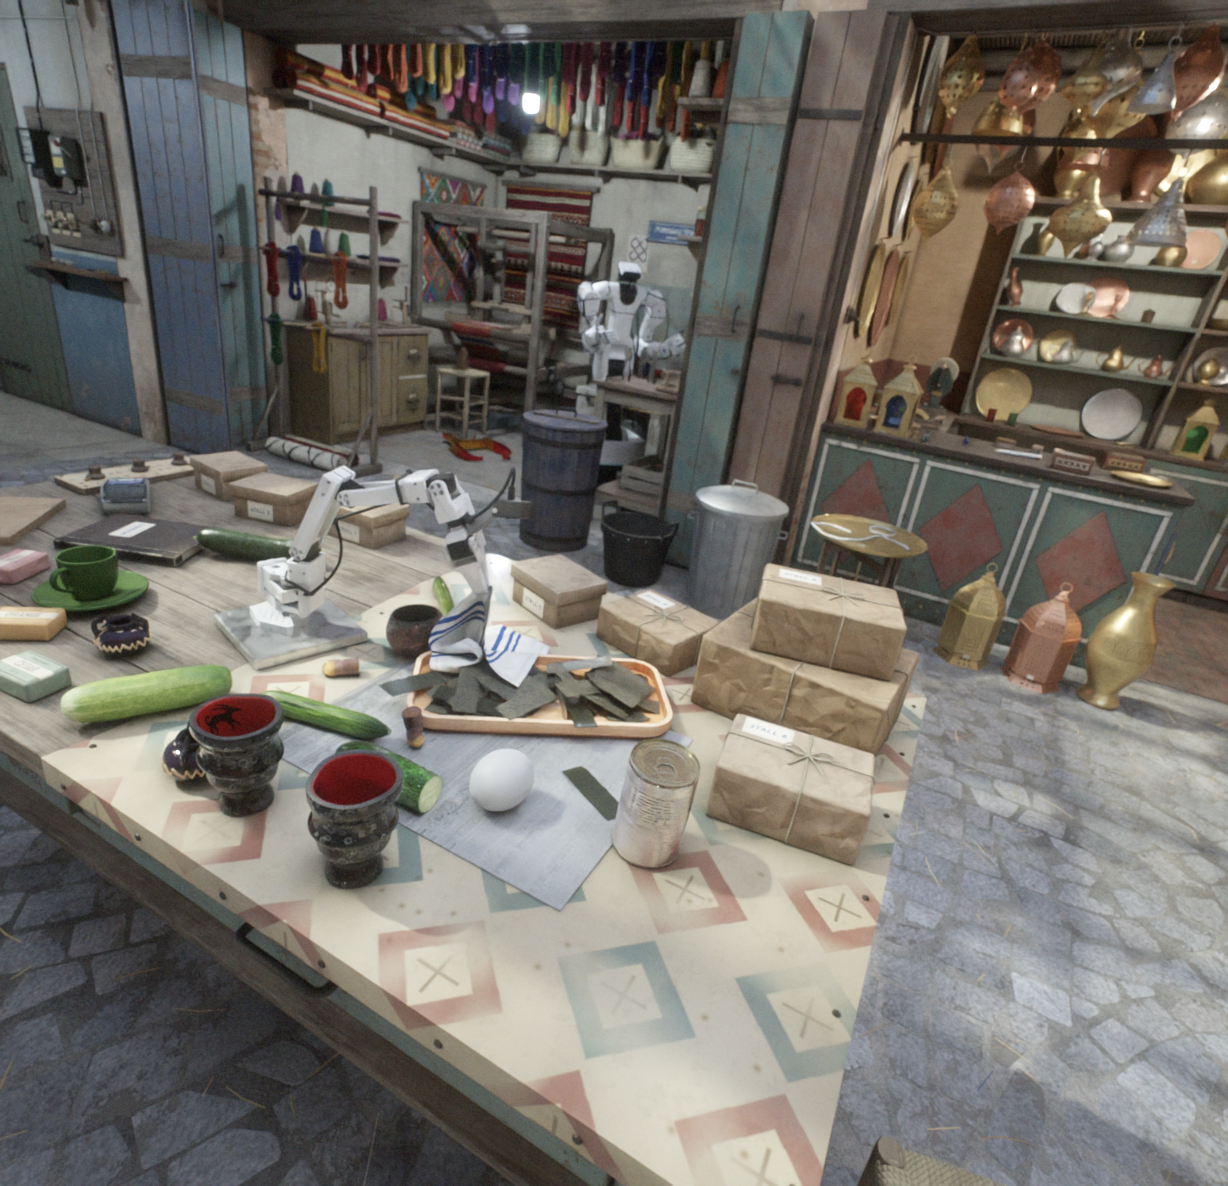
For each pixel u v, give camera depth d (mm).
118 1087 1210
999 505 3162
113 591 1124
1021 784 2332
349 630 1088
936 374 4161
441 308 6197
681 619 1154
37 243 4529
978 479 3170
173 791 760
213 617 1107
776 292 3101
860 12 2663
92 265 4399
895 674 969
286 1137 1173
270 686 957
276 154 4493
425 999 583
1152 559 2954
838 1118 1304
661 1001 607
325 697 950
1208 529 4036
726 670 1001
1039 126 4112
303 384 4979
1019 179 2938
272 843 712
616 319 4312
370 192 3938
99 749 805
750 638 1016
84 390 4852
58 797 922
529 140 5849
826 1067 572
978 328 4548
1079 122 3382
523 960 627
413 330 5386
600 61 3603
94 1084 1211
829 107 2799
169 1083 1224
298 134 4579
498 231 5782
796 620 948
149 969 1401
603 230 5887
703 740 967
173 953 1438
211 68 3968
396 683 938
